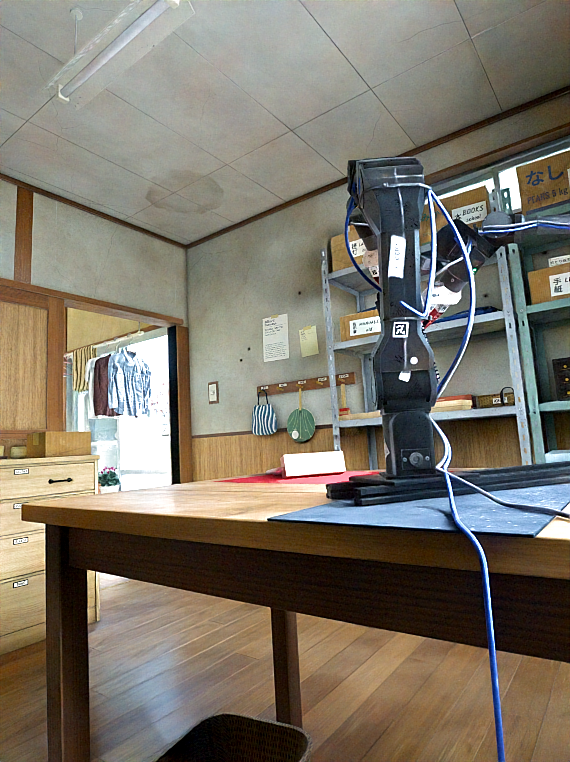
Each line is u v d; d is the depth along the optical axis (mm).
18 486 2040
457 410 2060
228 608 2346
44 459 2133
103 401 3680
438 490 598
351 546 457
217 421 3386
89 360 3779
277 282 3155
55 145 2410
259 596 573
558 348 2141
